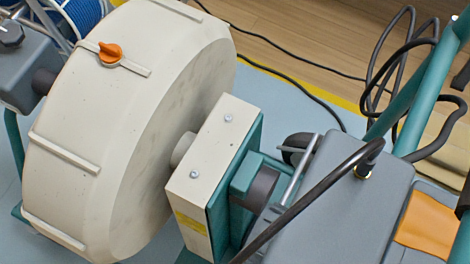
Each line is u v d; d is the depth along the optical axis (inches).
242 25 54.54
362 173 13.99
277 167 42.75
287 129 49.21
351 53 52.98
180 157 28.38
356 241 13.55
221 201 27.16
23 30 30.04
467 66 47.67
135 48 23.56
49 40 30.96
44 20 41.66
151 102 22.96
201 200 25.27
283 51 52.92
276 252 13.42
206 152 26.38
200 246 34.63
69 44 47.70
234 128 26.97
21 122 49.58
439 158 45.40
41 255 44.06
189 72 25.13
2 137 48.90
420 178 47.03
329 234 13.63
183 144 28.46
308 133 41.28
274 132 49.07
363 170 13.81
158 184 28.61
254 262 35.32
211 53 27.00
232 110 27.43
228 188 27.39
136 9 25.33
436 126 47.23
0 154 48.14
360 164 13.77
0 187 46.73
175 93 24.61
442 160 45.37
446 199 41.29
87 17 44.46
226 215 31.09
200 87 27.85
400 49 26.00
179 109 26.22
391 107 27.36
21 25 31.30
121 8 25.17
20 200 41.66
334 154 14.62
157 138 25.08
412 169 14.45
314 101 50.53
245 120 27.17
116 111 22.42
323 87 51.23
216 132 26.87
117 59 22.73
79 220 23.69
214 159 26.21
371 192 14.13
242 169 26.97
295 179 38.76
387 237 13.66
